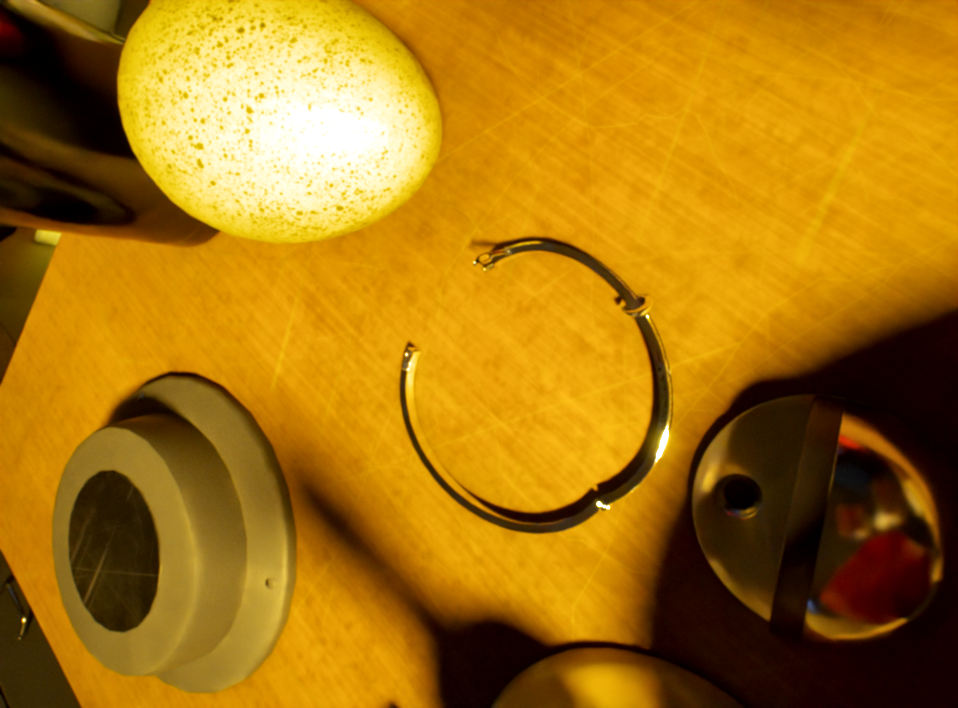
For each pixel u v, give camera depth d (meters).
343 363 0.175
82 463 0.197
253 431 0.188
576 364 0.140
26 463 0.261
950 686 0.107
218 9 0.117
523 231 0.147
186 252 0.209
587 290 0.139
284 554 0.181
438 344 0.159
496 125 0.150
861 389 0.113
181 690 0.210
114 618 0.187
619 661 0.131
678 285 0.129
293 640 0.185
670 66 0.130
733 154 0.124
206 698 0.204
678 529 0.129
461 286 0.155
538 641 0.145
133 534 0.182
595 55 0.138
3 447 0.270
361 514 0.172
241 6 0.117
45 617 0.253
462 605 0.155
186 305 0.209
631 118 0.134
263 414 0.191
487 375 0.152
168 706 0.214
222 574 0.177
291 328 0.185
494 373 0.151
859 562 0.092
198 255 0.206
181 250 0.210
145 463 0.180
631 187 0.134
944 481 0.098
